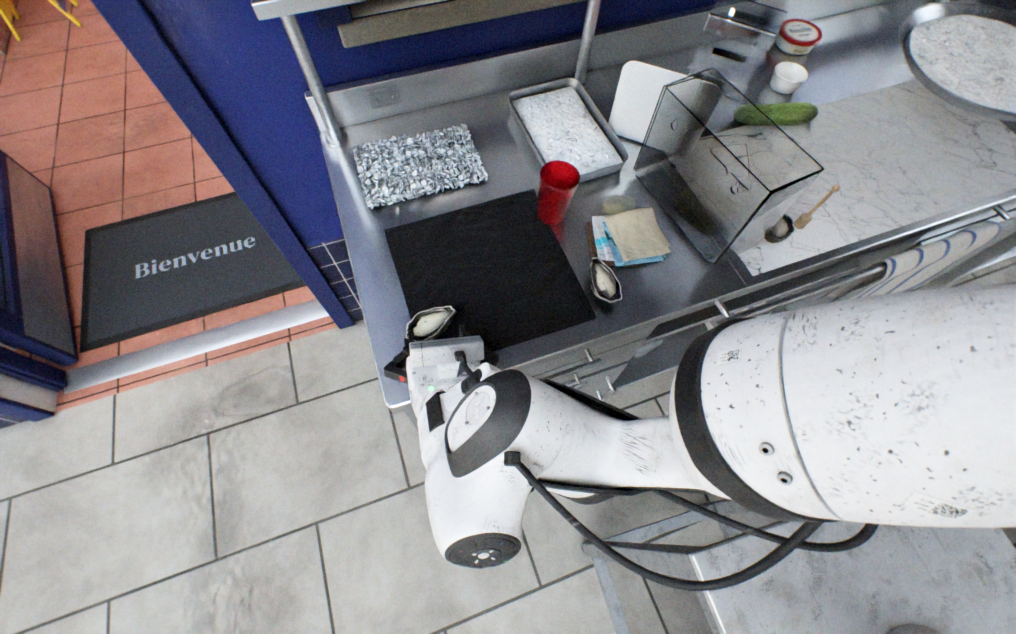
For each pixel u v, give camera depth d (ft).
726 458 0.759
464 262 2.662
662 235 2.761
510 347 2.425
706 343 0.848
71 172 6.691
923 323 0.604
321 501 4.708
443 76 3.085
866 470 0.616
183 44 2.472
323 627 4.218
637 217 2.744
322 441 4.984
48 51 7.944
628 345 3.126
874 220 2.847
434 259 2.669
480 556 1.303
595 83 3.409
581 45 3.130
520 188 2.930
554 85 3.265
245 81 2.748
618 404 5.220
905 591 1.915
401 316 2.499
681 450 0.867
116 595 4.309
